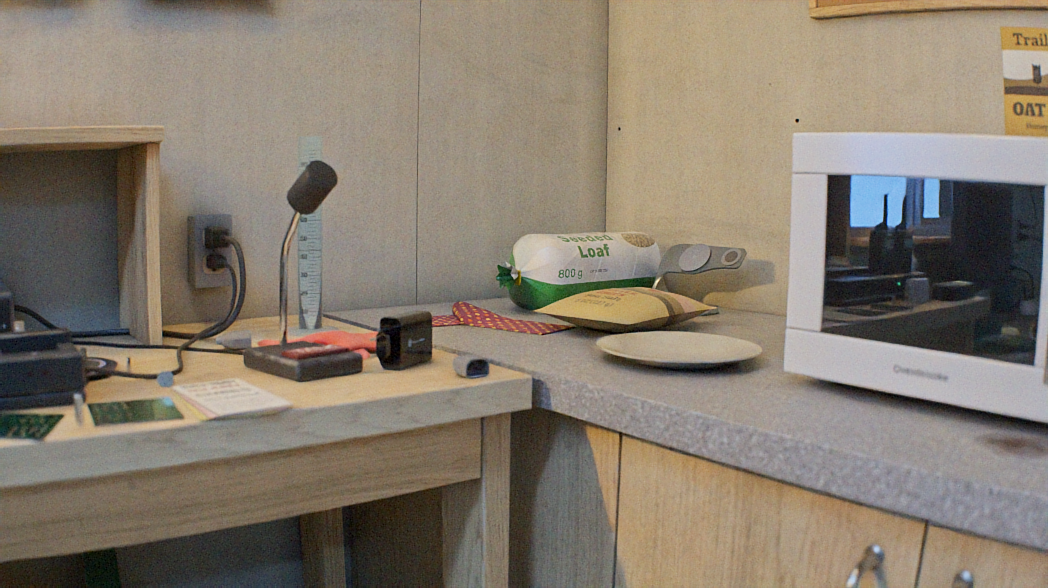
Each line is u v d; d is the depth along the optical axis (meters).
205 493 0.792
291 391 0.869
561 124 1.691
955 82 1.171
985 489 0.585
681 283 1.638
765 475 0.801
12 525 0.672
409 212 1.506
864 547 0.716
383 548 1.398
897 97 1.254
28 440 0.648
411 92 1.481
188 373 0.935
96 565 1.071
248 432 0.773
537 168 1.666
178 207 1.255
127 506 0.744
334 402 0.830
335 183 0.925
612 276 1.509
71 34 1.113
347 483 0.888
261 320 1.323
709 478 0.856
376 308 1.476
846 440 0.714
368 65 1.424
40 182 1.116
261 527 1.390
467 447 0.978
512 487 1.112
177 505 0.775
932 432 0.730
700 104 1.570
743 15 1.473
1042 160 0.678
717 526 0.850
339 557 1.376
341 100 1.402
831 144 0.862
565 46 1.677
